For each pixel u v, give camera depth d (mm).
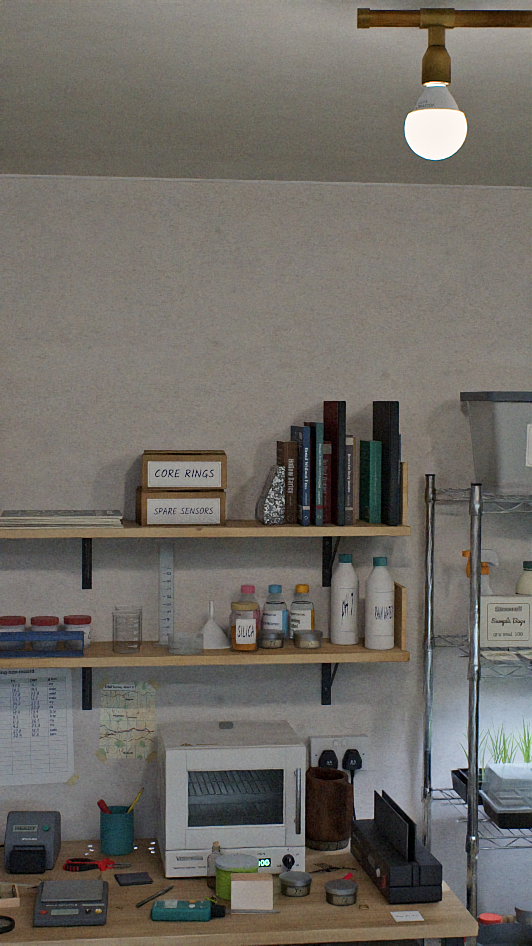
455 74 2534
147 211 3727
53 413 3720
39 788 3757
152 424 3752
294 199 3772
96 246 3715
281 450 3696
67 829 3770
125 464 3748
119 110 2862
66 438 3726
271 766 3453
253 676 3813
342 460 3593
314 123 2986
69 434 3727
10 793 3748
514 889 3928
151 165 3527
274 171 3609
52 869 3519
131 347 3737
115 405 3738
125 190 3718
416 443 3841
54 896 3216
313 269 3787
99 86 2645
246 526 3582
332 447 3668
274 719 3825
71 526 3497
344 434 3591
